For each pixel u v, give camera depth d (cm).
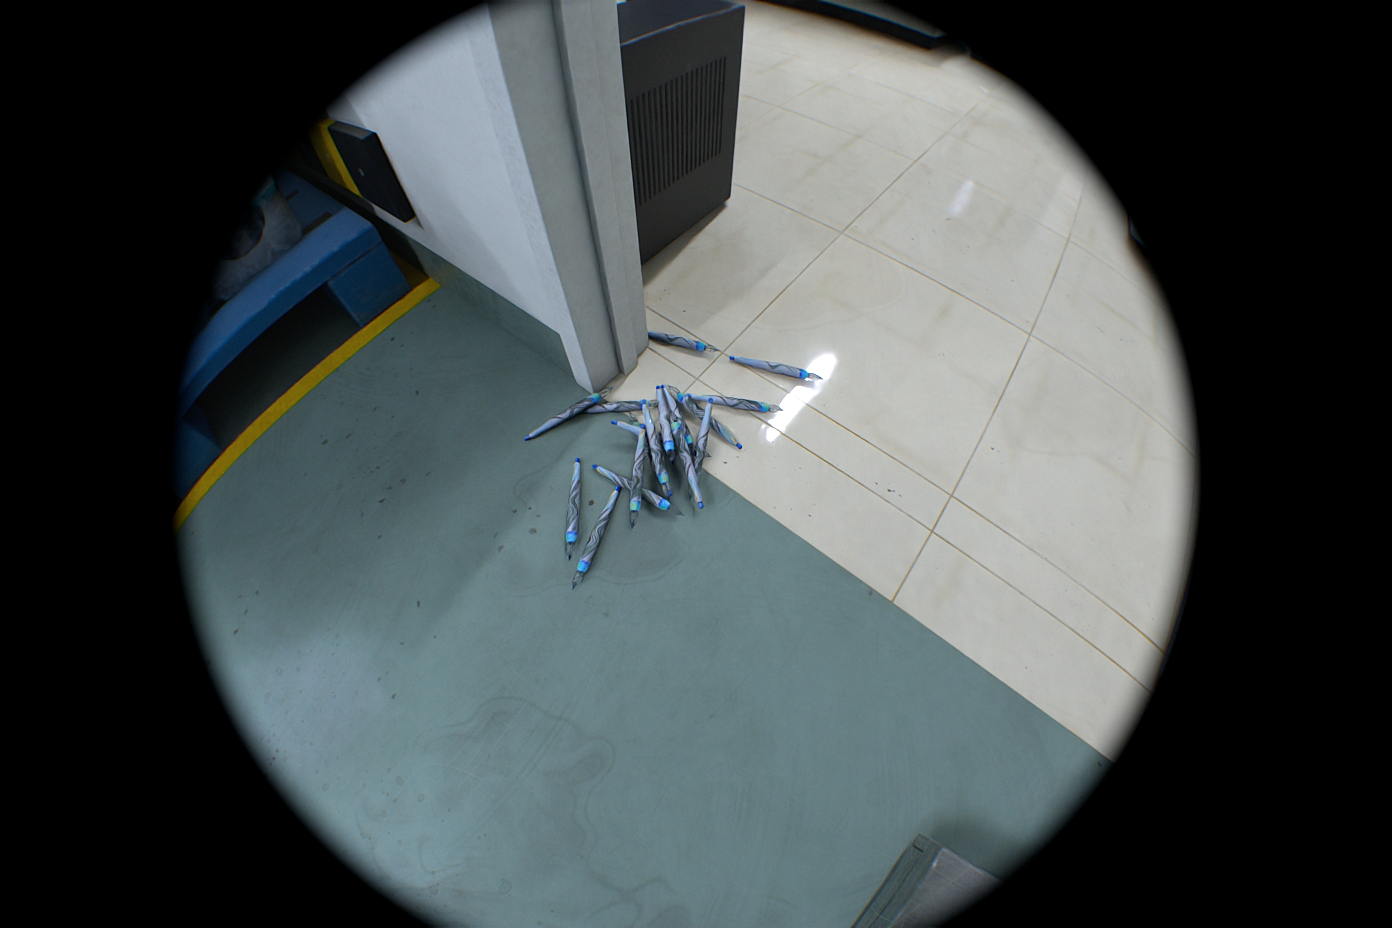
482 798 45.4
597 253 50.5
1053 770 45.4
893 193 92.5
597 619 54.1
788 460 63.5
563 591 55.6
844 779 46.4
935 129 107.8
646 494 59.5
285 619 53.3
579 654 52.4
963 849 42.4
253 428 66.5
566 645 52.8
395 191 57.6
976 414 67.1
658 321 75.0
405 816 44.1
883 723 48.8
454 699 49.9
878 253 83.1
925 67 131.3
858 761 47.2
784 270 80.5
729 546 58.1
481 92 33.5
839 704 49.9
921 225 87.6
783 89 115.4
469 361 71.6
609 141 42.1
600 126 38.8
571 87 34.2
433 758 47.0
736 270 80.5
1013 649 52.0
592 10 31.1
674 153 67.8
